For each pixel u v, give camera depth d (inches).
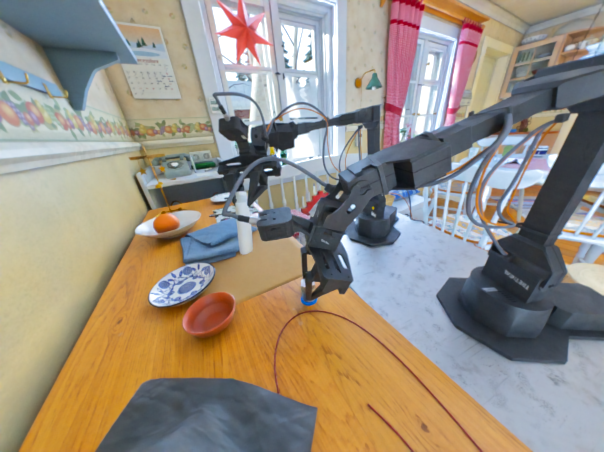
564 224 11.50
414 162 7.83
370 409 8.11
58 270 13.42
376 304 17.84
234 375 9.66
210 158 52.62
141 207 34.57
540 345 13.23
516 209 87.77
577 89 7.63
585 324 13.65
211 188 56.54
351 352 10.27
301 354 10.36
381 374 9.25
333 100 68.24
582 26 93.48
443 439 7.15
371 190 8.98
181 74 44.74
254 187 15.74
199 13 42.11
